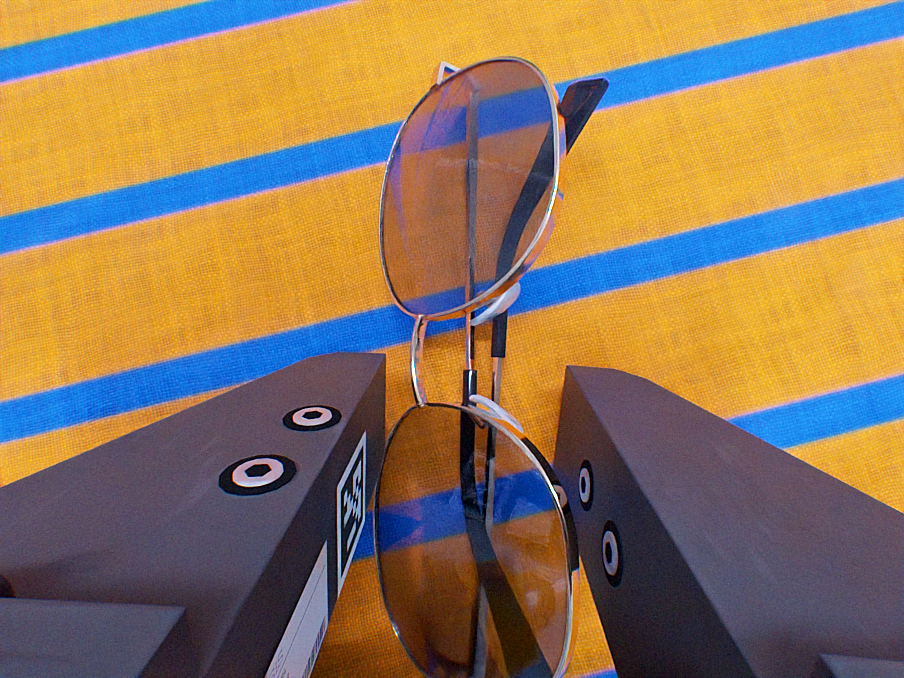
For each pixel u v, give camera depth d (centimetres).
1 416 11.1
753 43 12.1
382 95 12.0
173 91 12.1
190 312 11.4
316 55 12.1
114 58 12.2
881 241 11.4
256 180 11.7
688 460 6.2
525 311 11.3
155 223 11.6
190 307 11.4
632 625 5.5
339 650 10.4
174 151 11.9
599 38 12.1
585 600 10.5
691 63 12.0
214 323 11.3
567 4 12.2
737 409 10.9
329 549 6.1
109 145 11.9
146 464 5.5
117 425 11.0
